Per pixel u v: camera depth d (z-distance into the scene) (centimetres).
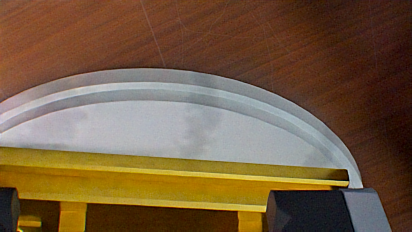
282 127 39.2
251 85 39.5
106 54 37.5
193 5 36.3
